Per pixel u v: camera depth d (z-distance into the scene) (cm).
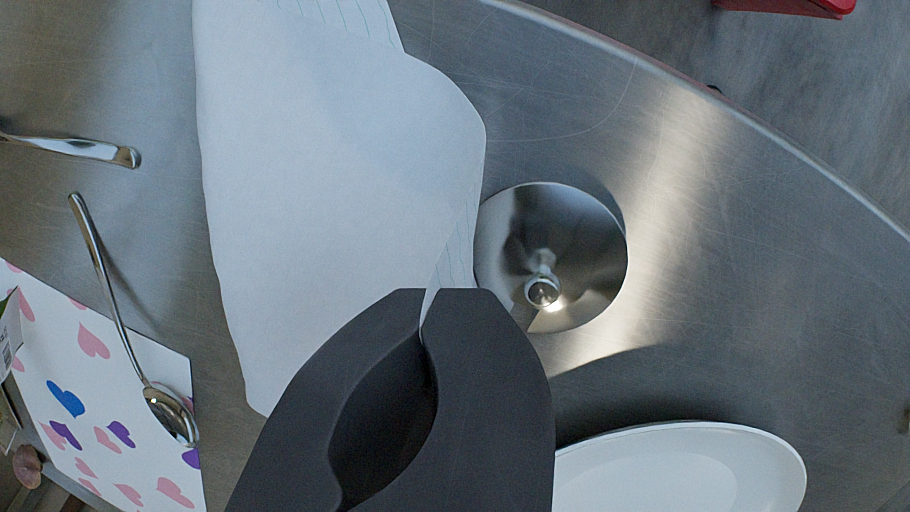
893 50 62.2
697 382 23.1
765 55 72.9
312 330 23.8
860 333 19.6
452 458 9.5
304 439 10.3
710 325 21.2
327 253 21.5
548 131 18.2
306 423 10.7
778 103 76.9
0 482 137.6
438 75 17.2
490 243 20.2
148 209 23.6
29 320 32.0
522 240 19.7
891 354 19.7
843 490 26.3
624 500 28.3
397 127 18.6
